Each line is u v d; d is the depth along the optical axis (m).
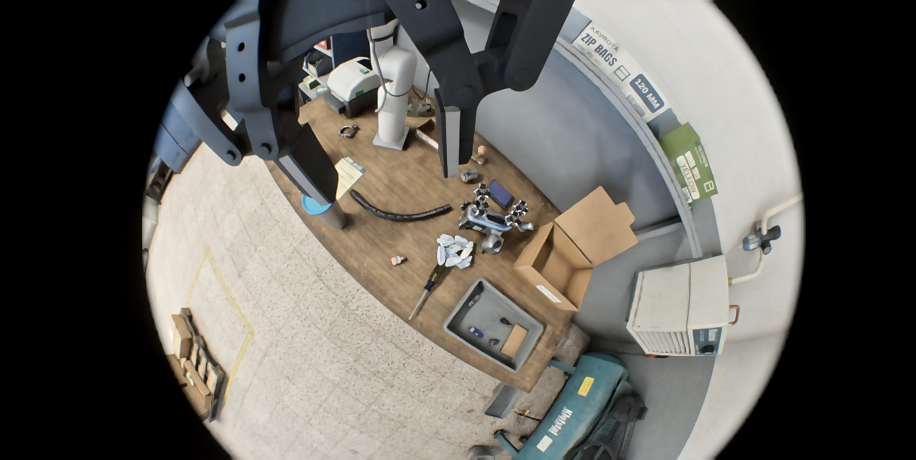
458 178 0.675
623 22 0.183
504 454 1.082
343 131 0.555
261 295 0.827
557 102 0.496
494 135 0.751
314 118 0.517
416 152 0.642
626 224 0.529
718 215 0.303
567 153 0.616
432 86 0.703
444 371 1.221
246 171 0.917
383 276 0.502
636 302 0.626
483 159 0.720
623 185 0.550
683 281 0.458
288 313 0.903
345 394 0.888
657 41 0.161
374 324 1.150
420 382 1.132
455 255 0.576
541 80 0.466
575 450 0.607
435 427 1.029
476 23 0.392
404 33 0.512
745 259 0.228
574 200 0.750
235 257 0.763
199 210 0.546
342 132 0.552
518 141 0.707
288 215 1.070
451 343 0.517
